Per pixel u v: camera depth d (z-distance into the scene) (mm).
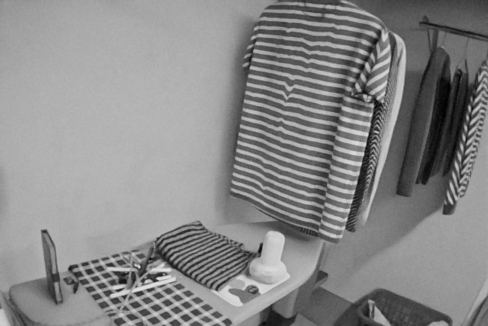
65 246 955
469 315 1800
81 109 889
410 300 1991
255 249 1153
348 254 2355
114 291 817
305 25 1047
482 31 1631
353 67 971
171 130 1146
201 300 857
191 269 945
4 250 801
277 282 963
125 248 1134
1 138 734
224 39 1194
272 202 1208
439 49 1469
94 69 882
